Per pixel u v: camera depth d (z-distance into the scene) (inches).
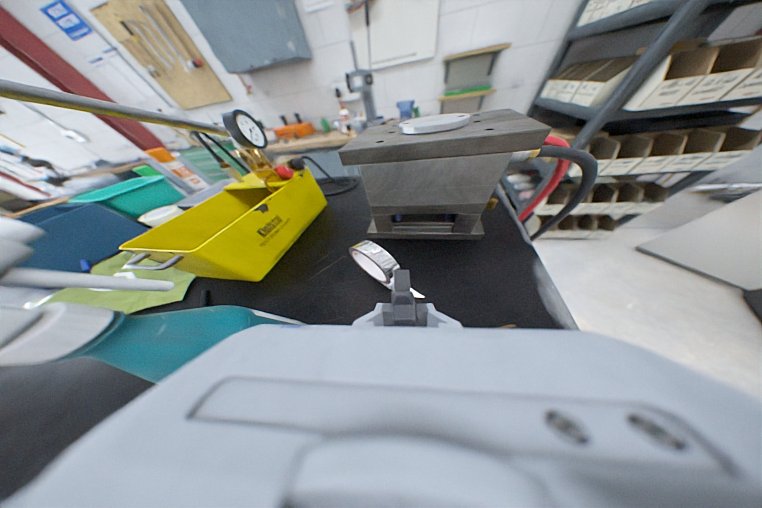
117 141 81.61
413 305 4.37
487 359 2.53
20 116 77.18
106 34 49.29
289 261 14.35
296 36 41.46
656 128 32.20
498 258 11.66
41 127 80.79
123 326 3.67
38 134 84.71
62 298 12.32
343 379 2.31
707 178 59.66
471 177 8.70
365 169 9.16
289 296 11.74
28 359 2.82
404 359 2.62
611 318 36.22
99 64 55.73
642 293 38.93
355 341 3.11
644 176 61.99
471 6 37.09
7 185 132.89
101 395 8.83
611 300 38.76
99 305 12.70
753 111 42.46
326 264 13.49
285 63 47.32
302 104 57.54
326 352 2.86
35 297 15.51
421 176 9.05
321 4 39.55
